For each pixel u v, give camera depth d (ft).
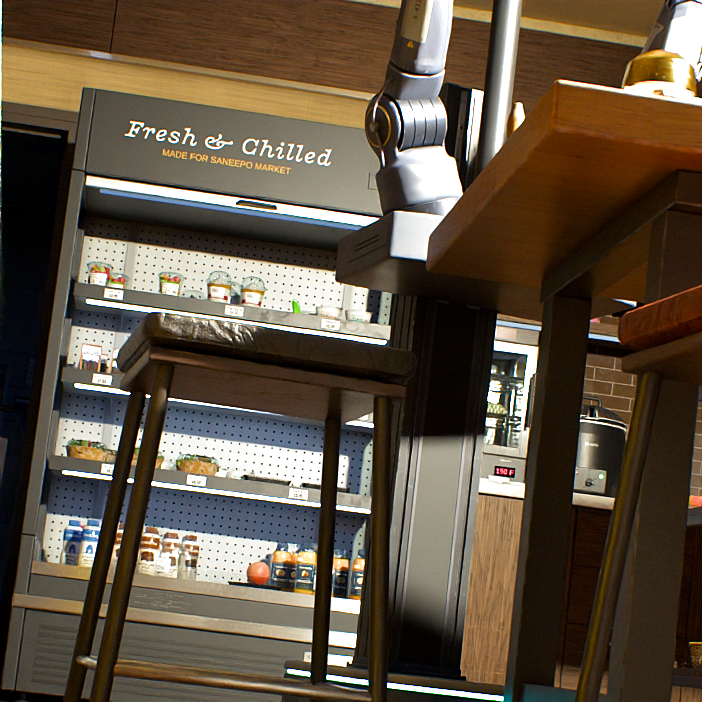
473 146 10.622
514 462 20.624
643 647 6.672
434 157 9.740
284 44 22.214
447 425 10.422
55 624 18.763
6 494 34.636
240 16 22.184
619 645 6.737
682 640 19.935
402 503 10.309
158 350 7.163
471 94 10.654
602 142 6.569
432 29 9.451
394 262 9.611
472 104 10.651
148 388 7.986
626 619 6.689
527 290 9.906
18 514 21.247
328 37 22.292
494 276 8.992
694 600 19.999
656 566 6.710
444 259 8.752
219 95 22.120
